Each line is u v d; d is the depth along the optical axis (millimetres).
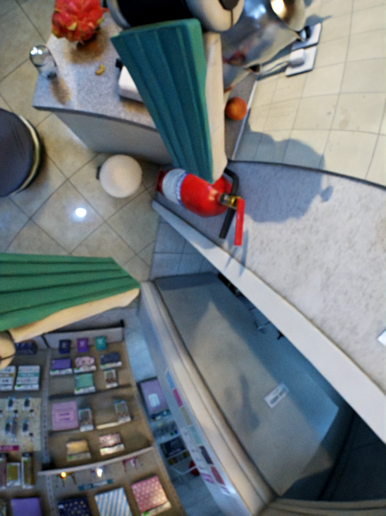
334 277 236
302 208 290
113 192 784
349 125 160
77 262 51
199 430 618
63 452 580
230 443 541
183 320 1287
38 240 956
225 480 388
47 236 983
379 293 161
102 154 892
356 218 195
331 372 206
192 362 1000
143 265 1576
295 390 812
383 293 155
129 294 63
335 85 148
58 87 166
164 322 1273
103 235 1223
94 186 989
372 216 169
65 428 757
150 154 739
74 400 1009
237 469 418
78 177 897
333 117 181
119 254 1387
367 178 161
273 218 359
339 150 192
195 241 664
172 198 544
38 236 942
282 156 307
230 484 355
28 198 775
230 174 349
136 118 286
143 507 386
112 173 716
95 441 771
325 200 243
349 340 197
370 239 176
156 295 1551
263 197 380
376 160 140
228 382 862
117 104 248
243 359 1035
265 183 370
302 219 293
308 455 413
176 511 410
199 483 1227
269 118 314
